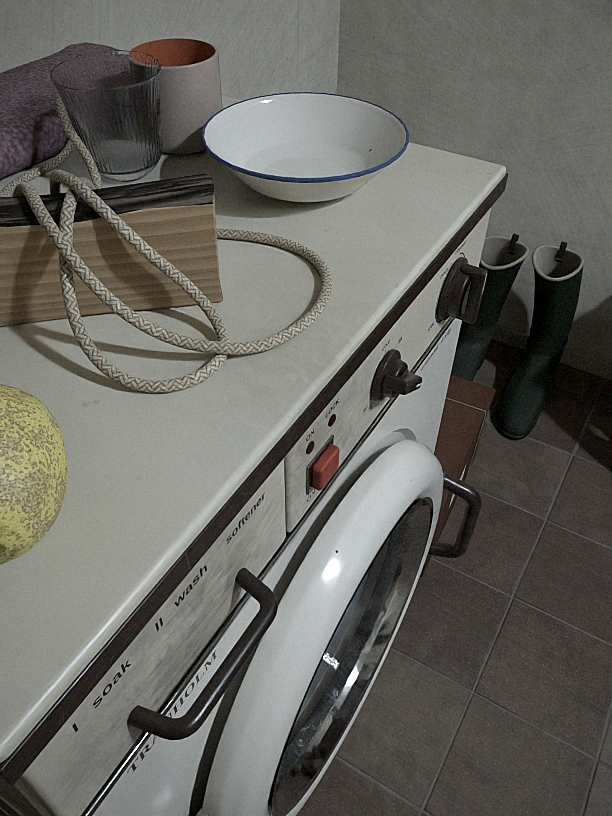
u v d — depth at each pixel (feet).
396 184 1.974
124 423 1.284
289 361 1.414
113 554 1.080
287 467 1.457
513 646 3.909
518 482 4.769
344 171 1.986
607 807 3.325
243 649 1.299
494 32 4.448
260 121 2.040
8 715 0.902
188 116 1.998
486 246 4.915
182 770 1.638
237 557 1.383
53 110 2.014
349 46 5.009
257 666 1.711
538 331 5.012
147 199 1.376
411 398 2.262
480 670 3.812
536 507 4.616
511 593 4.152
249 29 4.088
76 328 1.324
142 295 1.494
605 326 5.304
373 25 4.826
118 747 1.223
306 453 1.510
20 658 0.957
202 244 1.429
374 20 4.801
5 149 1.904
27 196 1.347
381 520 1.902
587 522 4.531
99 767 1.186
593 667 3.826
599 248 4.955
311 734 2.617
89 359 1.333
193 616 1.299
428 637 3.943
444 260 1.818
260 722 1.705
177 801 1.692
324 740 2.626
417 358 2.055
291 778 2.394
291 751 2.524
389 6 4.691
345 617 2.936
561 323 4.893
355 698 2.781
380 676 3.777
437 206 1.884
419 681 3.759
